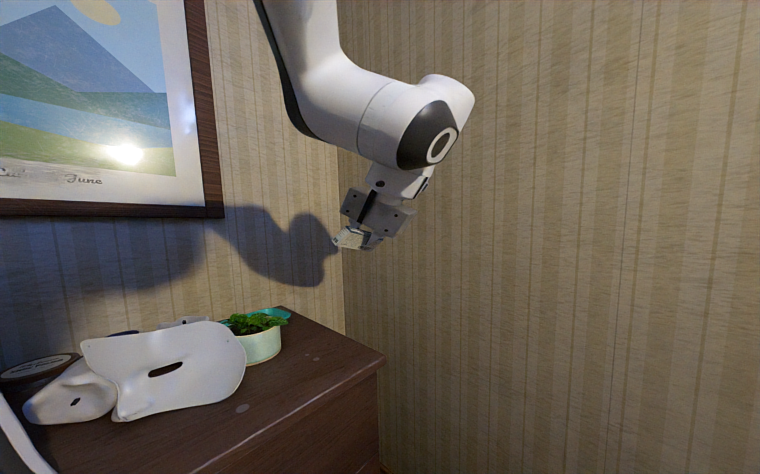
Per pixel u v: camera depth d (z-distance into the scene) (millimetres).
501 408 501
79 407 269
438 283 575
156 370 368
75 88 391
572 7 368
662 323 336
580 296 395
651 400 351
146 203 458
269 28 176
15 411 288
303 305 727
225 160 559
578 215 387
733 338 297
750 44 271
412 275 625
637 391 360
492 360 504
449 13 495
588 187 375
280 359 394
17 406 296
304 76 211
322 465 331
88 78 400
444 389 592
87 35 397
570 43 373
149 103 454
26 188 363
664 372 340
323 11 175
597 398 393
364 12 649
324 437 331
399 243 645
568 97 381
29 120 362
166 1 464
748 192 281
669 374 337
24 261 372
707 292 307
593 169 369
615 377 375
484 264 496
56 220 391
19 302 370
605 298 374
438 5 509
